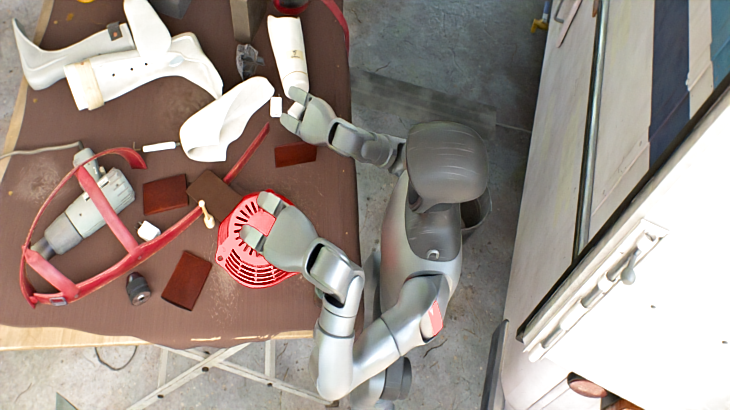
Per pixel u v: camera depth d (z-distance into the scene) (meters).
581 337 0.968
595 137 1.244
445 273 0.961
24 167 1.264
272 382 1.675
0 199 1.224
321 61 1.489
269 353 1.705
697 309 0.785
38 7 2.616
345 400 1.959
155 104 1.375
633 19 1.220
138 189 1.267
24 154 1.279
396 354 0.918
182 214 1.250
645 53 1.090
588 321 0.924
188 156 1.293
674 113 0.889
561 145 1.551
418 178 0.836
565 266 1.230
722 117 0.571
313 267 0.826
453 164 0.824
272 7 1.558
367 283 1.438
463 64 2.717
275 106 1.381
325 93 1.442
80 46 1.347
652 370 0.944
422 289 0.933
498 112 2.605
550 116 1.792
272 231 0.882
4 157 1.257
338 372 0.879
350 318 0.866
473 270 2.231
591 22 1.587
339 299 0.855
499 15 2.894
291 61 1.386
